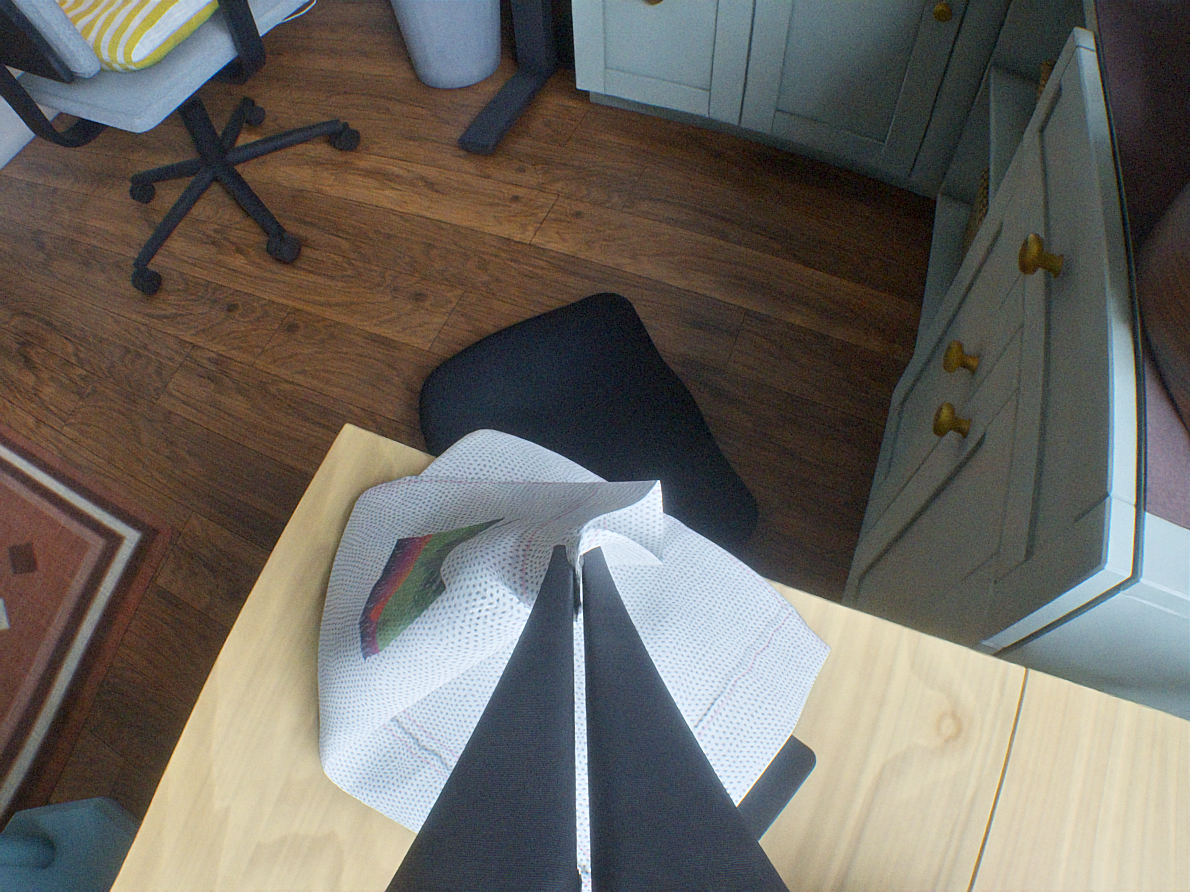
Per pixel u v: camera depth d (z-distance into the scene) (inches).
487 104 59.89
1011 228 23.77
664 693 4.32
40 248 56.36
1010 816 8.62
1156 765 8.69
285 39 68.73
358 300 50.25
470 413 42.41
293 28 69.80
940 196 48.36
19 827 18.42
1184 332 11.71
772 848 8.76
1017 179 24.10
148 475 44.57
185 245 54.27
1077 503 13.04
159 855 8.71
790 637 9.77
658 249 51.24
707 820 3.30
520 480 10.92
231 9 34.99
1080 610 12.78
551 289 49.90
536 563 6.60
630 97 54.36
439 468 10.91
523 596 6.42
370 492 10.73
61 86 38.40
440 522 9.82
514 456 11.19
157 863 8.65
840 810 8.93
